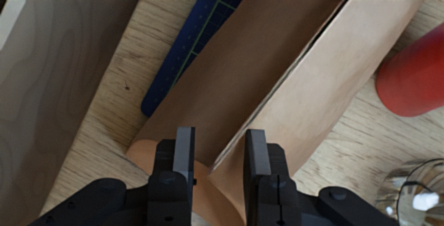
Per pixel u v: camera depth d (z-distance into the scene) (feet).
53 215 0.645
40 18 1.752
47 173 2.821
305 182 1.911
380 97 1.948
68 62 2.310
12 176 2.210
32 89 1.987
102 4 2.447
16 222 2.606
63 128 2.745
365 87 1.962
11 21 1.562
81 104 2.920
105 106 1.886
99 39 2.683
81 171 1.857
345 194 0.697
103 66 3.058
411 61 1.691
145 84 1.904
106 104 1.887
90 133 1.872
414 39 1.995
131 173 1.869
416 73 1.669
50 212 0.650
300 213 0.638
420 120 1.966
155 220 0.617
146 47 1.917
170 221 0.616
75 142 1.867
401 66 1.761
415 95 1.742
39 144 2.417
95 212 0.654
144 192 0.723
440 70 1.546
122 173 1.867
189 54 1.917
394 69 1.814
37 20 1.734
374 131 1.948
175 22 1.934
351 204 0.688
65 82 2.402
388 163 1.940
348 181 1.923
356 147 1.937
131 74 1.904
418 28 2.001
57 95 2.364
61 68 2.244
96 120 1.878
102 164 1.865
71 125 2.899
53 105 2.369
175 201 0.649
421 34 2.000
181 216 0.624
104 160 1.867
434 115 1.972
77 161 1.859
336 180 1.920
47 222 0.633
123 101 1.892
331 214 0.683
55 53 2.074
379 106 1.959
